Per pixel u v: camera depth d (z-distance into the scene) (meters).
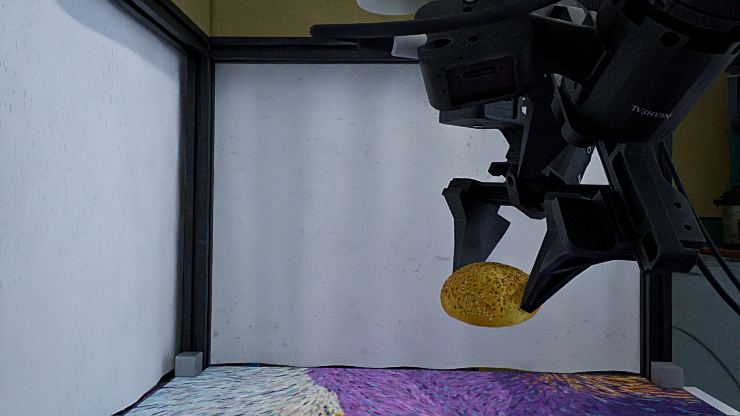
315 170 1.094
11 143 0.598
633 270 1.084
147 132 0.926
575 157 0.424
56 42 0.679
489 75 0.237
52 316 0.674
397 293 1.094
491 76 0.238
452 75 0.237
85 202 0.755
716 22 0.212
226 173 1.107
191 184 1.055
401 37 0.241
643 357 1.046
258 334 1.112
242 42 1.056
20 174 0.609
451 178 1.087
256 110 1.113
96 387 0.785
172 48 1.036
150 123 0.938
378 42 0.241
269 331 1.106
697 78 0.233
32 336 0.627
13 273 0.600
